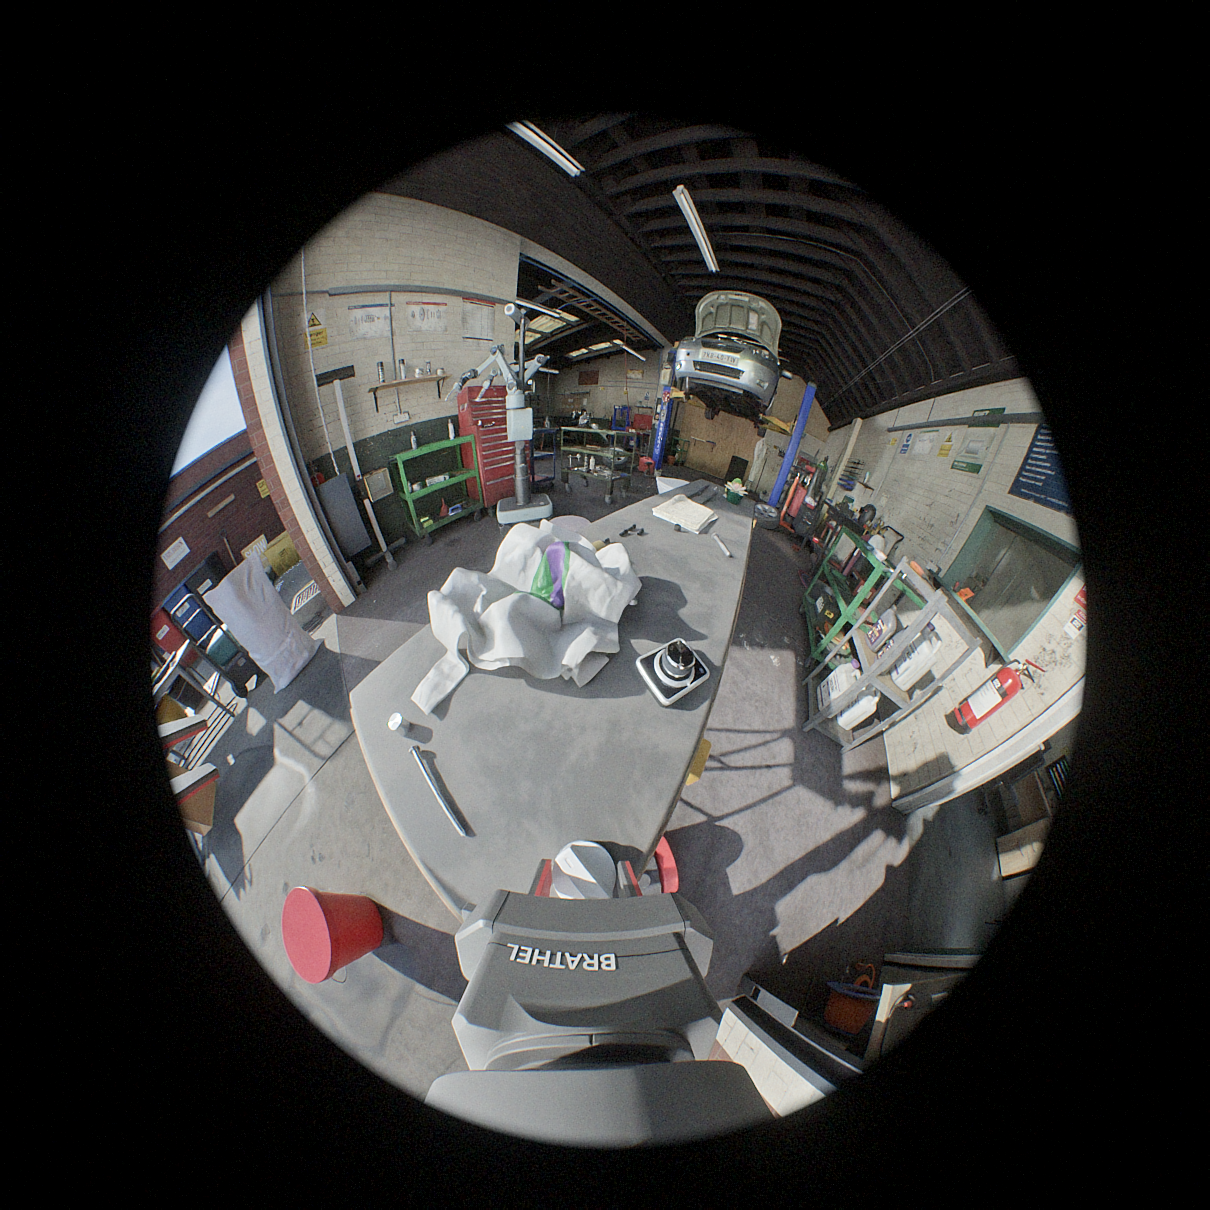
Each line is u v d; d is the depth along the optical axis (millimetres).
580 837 144
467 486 2096
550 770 176
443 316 783
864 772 796
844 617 969
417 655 224
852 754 883
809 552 3174
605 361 5883
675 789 178
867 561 1513
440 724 180
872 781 749
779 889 498
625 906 67
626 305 2144
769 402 2449
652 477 4339
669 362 3135
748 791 793
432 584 1408
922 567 901
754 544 2694
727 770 858
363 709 161
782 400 4117
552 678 238
